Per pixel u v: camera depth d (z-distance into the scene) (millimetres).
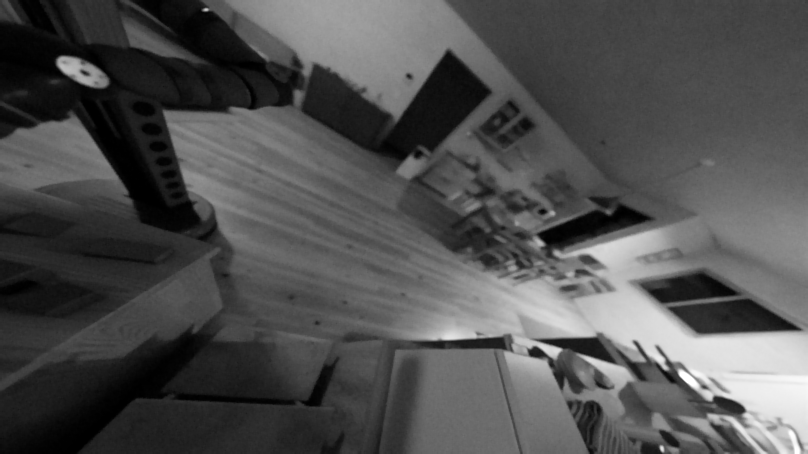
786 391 1607
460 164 3164
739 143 1182
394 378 495
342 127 2914
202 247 365
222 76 257
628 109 1578
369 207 1980
